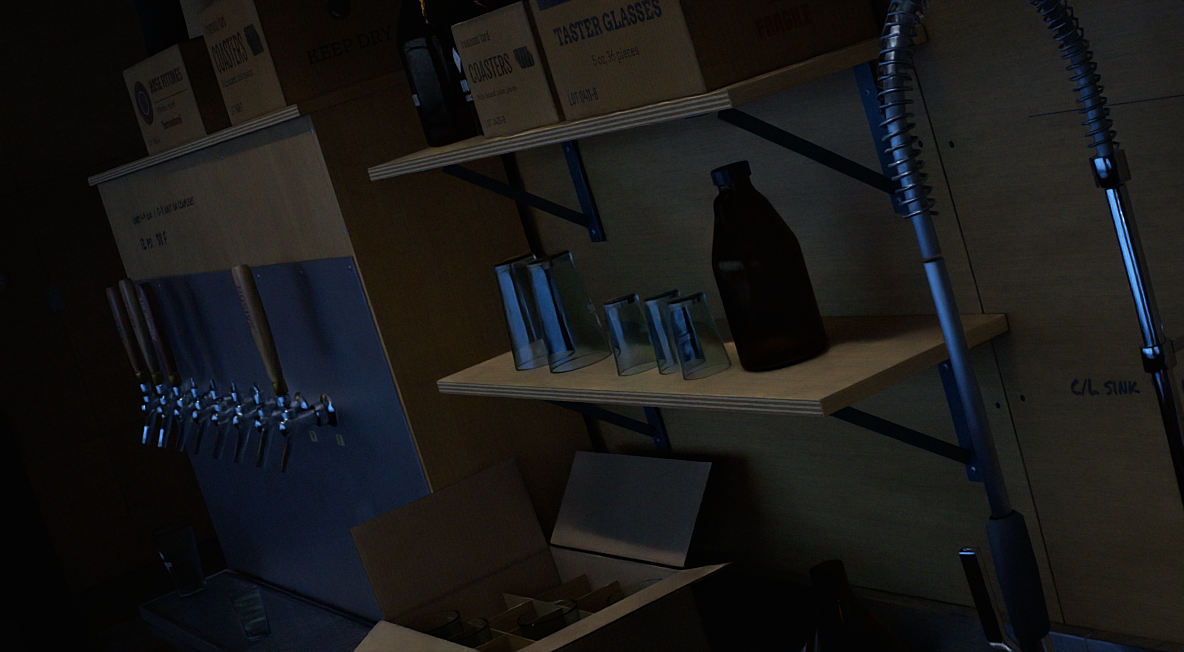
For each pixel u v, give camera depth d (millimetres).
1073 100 1784
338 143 2708
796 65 1867
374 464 2945
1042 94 1820
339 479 3122
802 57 1915
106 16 8815
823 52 1926
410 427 2761
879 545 2348
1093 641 1994
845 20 1938
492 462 2817
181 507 8964
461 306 2797
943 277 1456
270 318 3148
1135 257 1632
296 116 2691
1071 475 1977
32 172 8640
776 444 2481
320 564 3389
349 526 3163
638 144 2525
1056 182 1846
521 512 2808
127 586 8551
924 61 1958
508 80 2263
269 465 3452
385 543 2702
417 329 2763
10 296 8584
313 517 3325
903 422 2215
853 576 2425
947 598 2256
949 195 1999
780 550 2565
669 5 1870
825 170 2179
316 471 3216
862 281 2191
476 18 2276
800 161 2216
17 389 8593
